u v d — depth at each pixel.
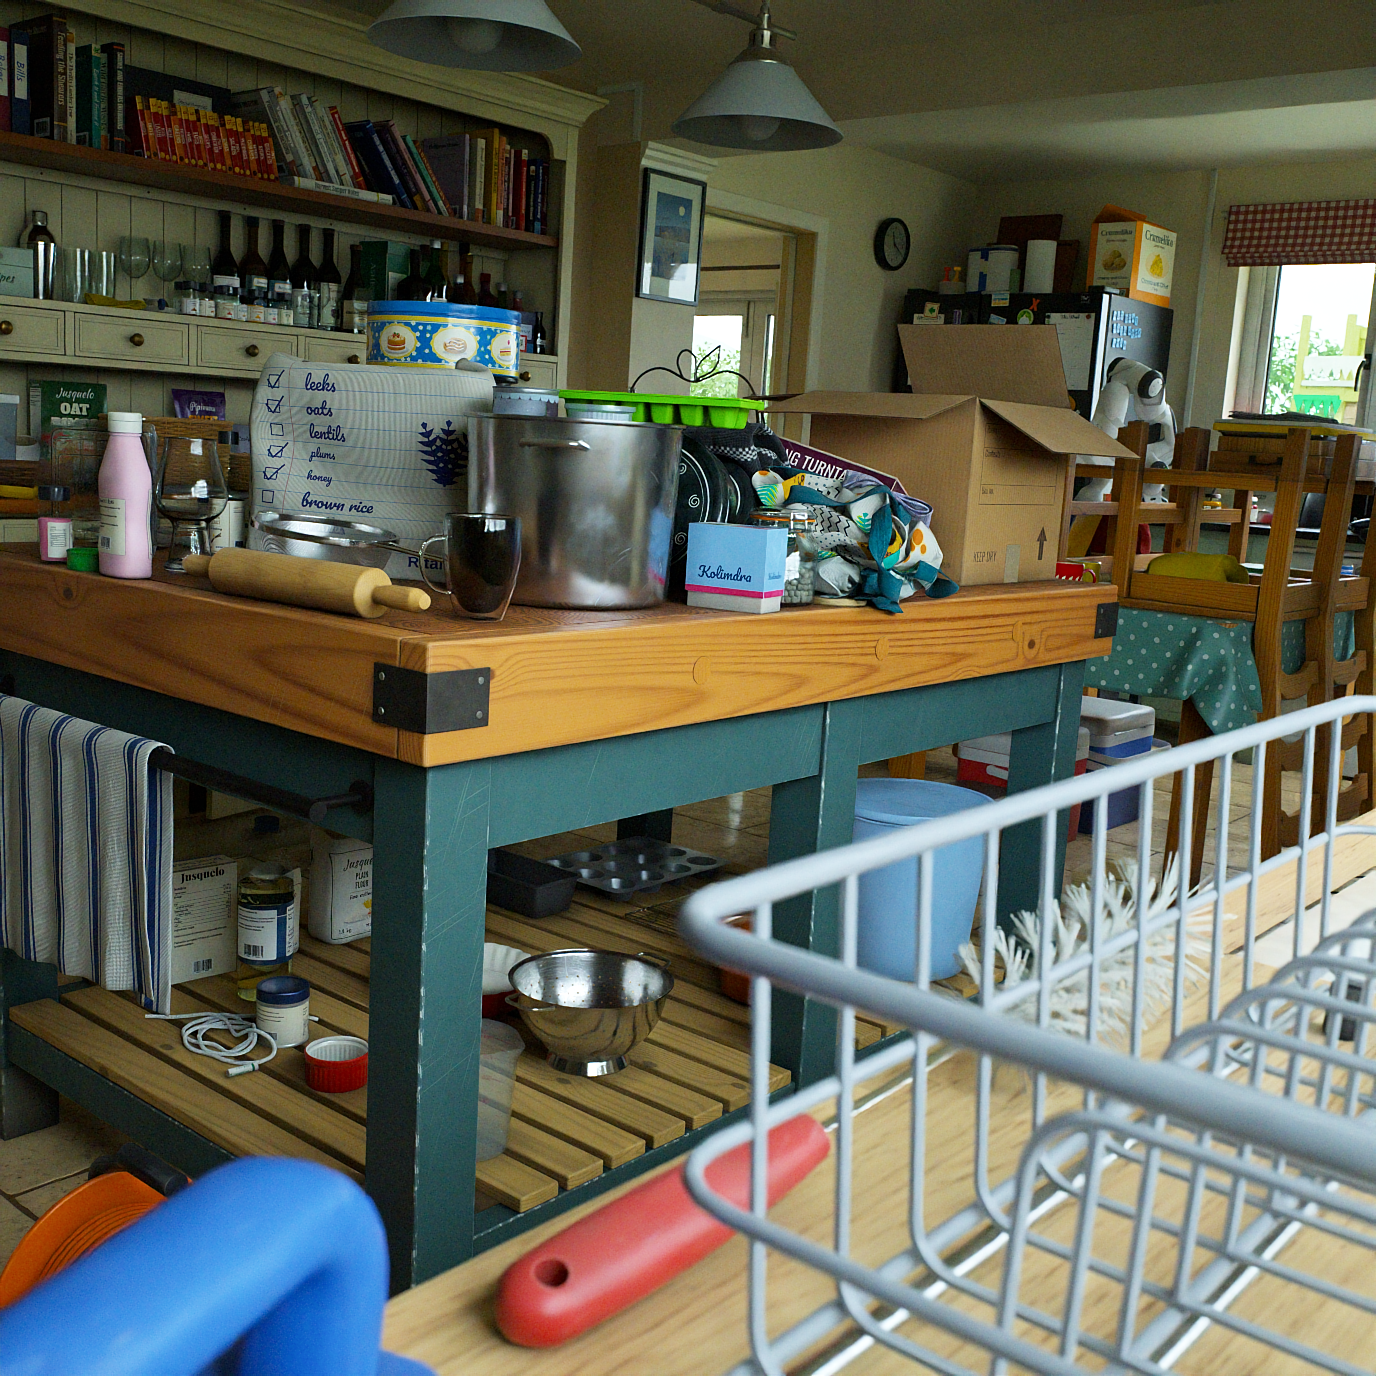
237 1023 2.248
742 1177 0.387
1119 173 6.524
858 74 4.440
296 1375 0.258
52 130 3.472
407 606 1.601
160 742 1.911
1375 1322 0.374
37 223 3.638
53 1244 1.583
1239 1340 0.363
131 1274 0.216
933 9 3.957
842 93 4.482
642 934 2.764
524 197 4.610
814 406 2.501
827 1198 0.420
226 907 2.434
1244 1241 0.369
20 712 1.956
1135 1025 0.434
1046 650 2.533
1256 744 0.490
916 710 2.315
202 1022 2.248
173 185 3.852
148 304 3.747
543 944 2.678
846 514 2.109
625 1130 2.006
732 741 1.969
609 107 5.072
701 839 4.265
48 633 1.991
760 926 0.289
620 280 5.111
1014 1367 0.347
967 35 4.184
